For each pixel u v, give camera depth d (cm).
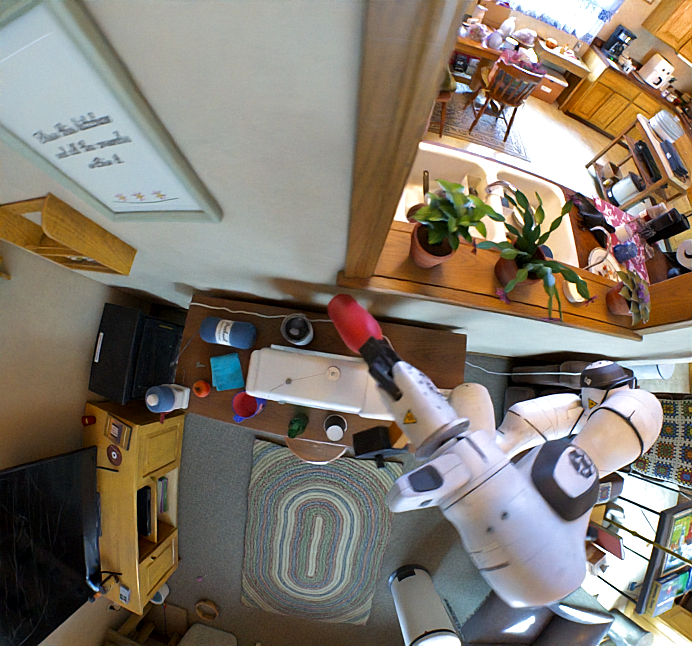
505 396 143.5
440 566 130.4
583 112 207.3
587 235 81.9
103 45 9.3
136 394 106.8
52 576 48.2
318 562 131.8
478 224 35.0
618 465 21.9
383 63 12.1
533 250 46.0
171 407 72.9
